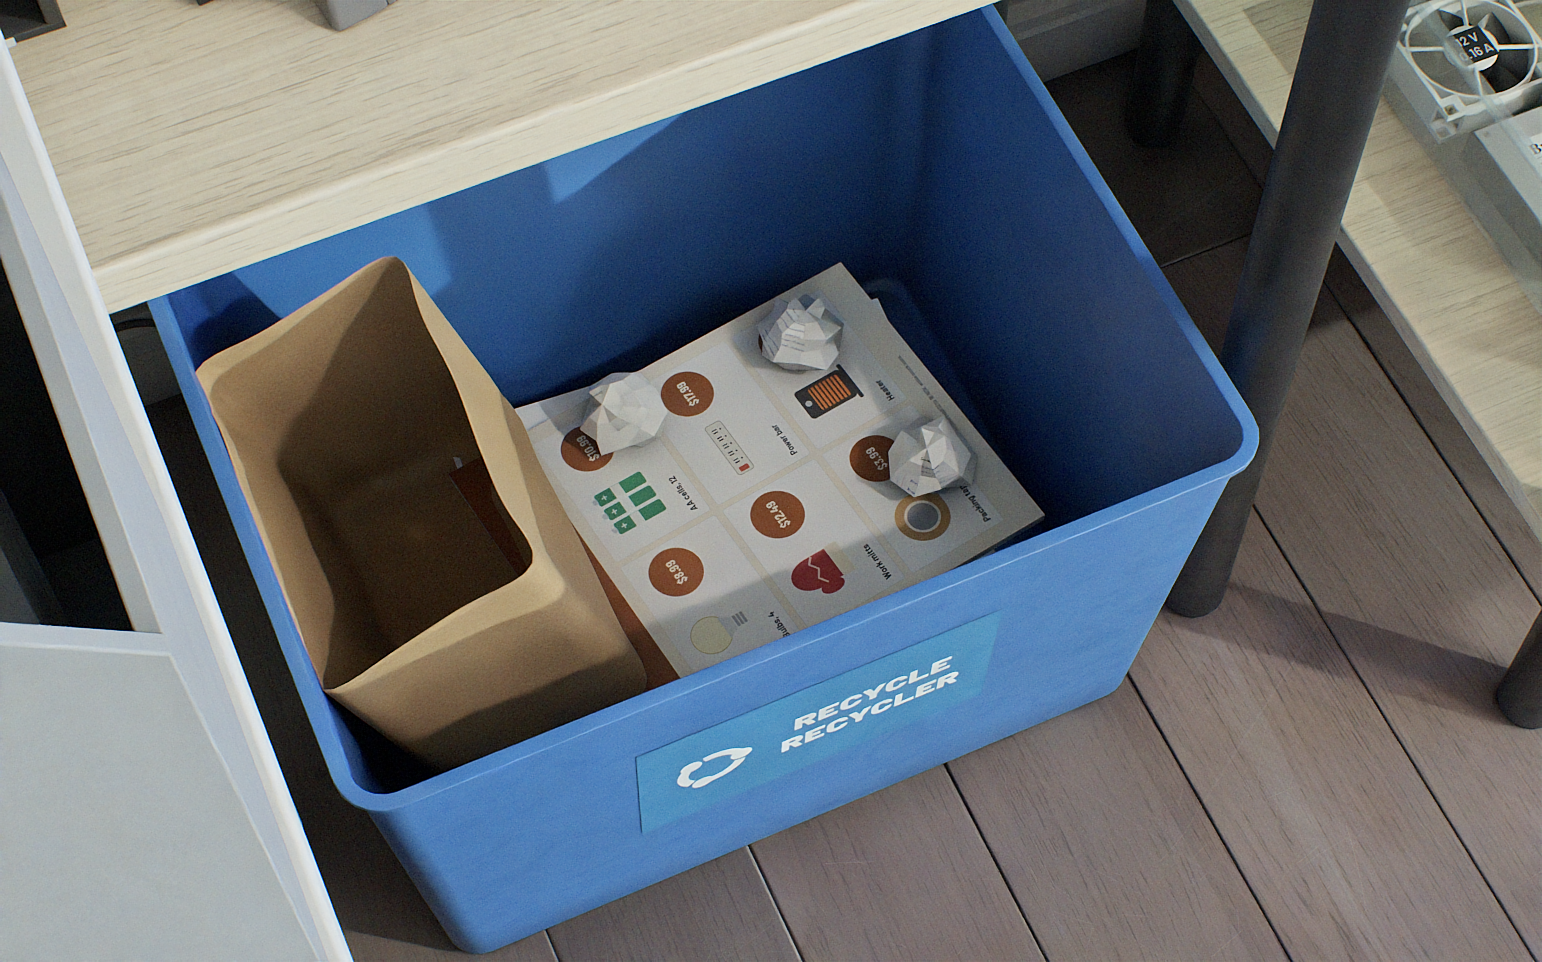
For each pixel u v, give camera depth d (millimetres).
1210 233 1710
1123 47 1781
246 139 824
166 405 1646
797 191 1579
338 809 1506
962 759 1520
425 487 1514
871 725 1391
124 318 1578
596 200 1506
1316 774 1514
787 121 1523
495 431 1376
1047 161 1402
